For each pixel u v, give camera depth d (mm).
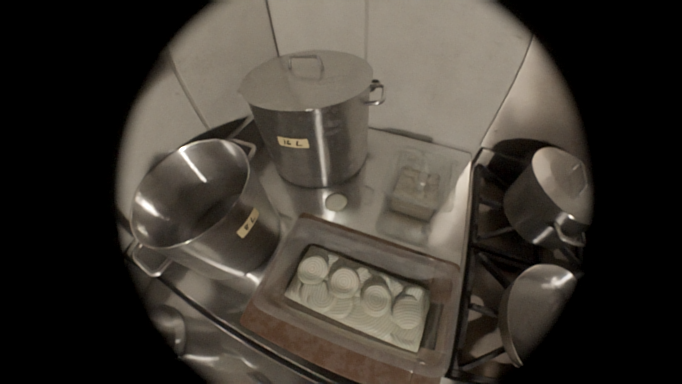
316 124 417
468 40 442
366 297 375
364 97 451
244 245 385
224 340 371
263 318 389
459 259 468
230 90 538
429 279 432
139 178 378
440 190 583
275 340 367
